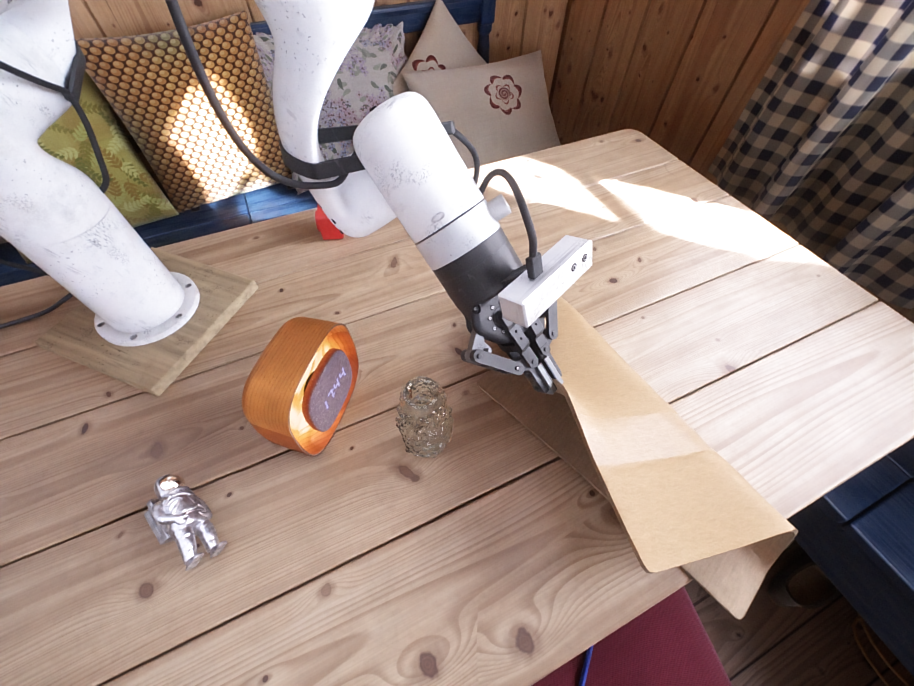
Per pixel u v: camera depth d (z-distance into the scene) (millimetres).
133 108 941
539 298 286
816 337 545
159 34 918
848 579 750
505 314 299
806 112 779
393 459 440
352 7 267
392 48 1171
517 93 1168
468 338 538
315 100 294
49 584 369
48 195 362
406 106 297
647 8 1138
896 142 687
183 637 347
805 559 1009
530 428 455
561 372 440
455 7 1191
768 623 963
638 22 1170
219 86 979
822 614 975
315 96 292
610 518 407
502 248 338
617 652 546
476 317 355
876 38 665
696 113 1103
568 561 384
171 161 1027
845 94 683
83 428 457
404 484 424
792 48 798
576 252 303
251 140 1072
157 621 353
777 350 539
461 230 321
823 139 735
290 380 350
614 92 1333
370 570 377
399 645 345
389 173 312
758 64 931
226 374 501
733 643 940
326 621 354
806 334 549
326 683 330
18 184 342
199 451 443
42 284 586
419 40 1170
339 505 411
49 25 350
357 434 456
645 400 424
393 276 604
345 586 370
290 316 556
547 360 393
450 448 448
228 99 1000
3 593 364
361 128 304
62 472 428
